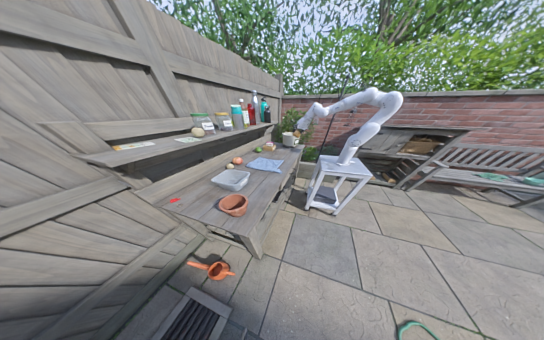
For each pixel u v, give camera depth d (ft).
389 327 2.207
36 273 1.277
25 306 1.274
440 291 2.650
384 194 5.681
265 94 4.408
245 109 2.700
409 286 2.722
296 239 3.688
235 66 2.893
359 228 4.045
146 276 2.379
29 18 0.898
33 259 1.229
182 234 2.890
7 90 0.935
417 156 4.692
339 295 2.583
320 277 2.858
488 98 4.045
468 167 5.609
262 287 2.690
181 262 3.092
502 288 2.702
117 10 1.228
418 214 4.604
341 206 3.880
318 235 3.810
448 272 2.962
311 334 2.133
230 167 2.715
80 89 1.198
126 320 2.249
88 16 1.136
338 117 5.792
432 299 2.537
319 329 2.182
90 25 1.113
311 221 4.285
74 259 1.470
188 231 3.018
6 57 0.895
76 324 1.668
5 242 1.094
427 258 3.239
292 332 2.151
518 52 4.118
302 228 4.031
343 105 2.470
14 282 1.188
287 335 2.122
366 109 5.245
